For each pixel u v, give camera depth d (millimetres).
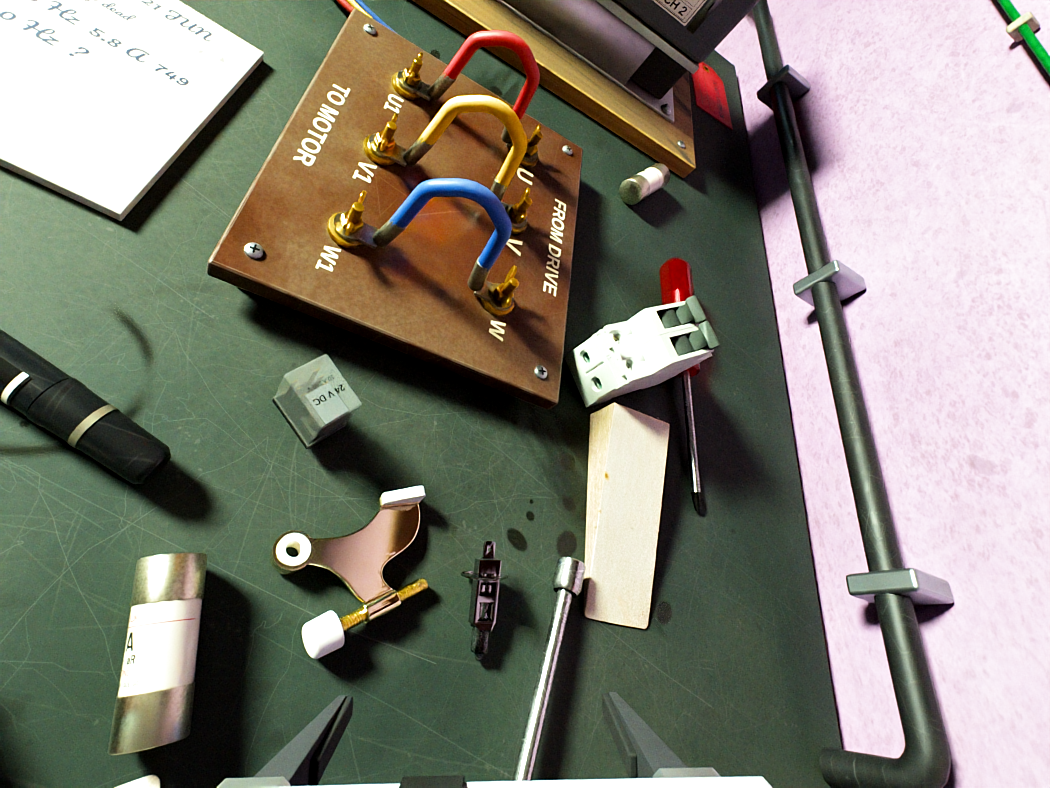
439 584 260
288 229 269
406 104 350
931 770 289
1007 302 372
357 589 231
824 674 366
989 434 353
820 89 614
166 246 259
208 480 229
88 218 247
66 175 244
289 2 368
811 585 397
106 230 248
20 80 251
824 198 550
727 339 471
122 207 250
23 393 195
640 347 327
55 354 219
